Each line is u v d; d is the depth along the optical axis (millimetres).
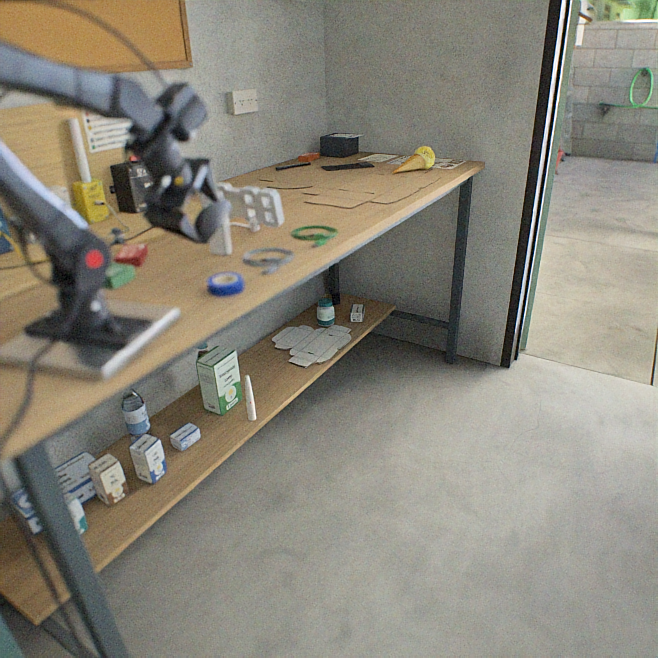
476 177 1967
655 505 1541
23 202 631
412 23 1852
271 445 1845
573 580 1335
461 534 1481
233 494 1644
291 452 1810
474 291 2171
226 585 1358
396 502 1596
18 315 875
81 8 1204
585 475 1665
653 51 5560
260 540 1485
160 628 1255
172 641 1225
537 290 2925
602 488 1612
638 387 2078
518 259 2014
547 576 1349
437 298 2278
